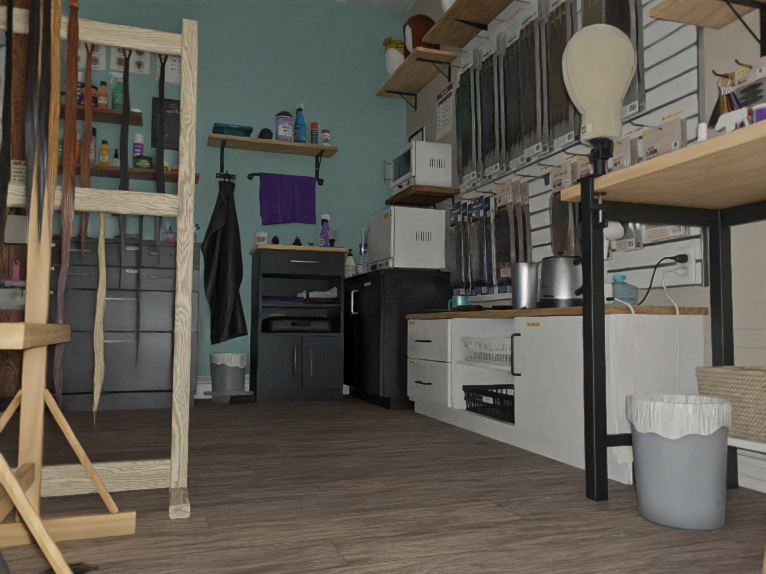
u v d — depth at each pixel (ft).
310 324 12.060
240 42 13.105
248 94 13.097
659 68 6.830
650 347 5.972
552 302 6.839
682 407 4.518
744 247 5.849
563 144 8.222
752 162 4.224
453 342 9.109
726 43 6.108
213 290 12.325
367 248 12.312
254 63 13.174
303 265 12.001
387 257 11.196
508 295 9.662
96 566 3.763
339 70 13.769
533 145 8.687
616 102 5.089
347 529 4.452
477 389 8.528
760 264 5.691
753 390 4.819
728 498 5.384
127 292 10.722
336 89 13.722
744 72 5.791
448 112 12.051
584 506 5.080
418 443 7.764
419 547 4.099
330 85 13.683
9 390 11.272
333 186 13.575
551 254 8.619
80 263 10.516
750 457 5.715
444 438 8.128
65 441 7.804
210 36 12.914
